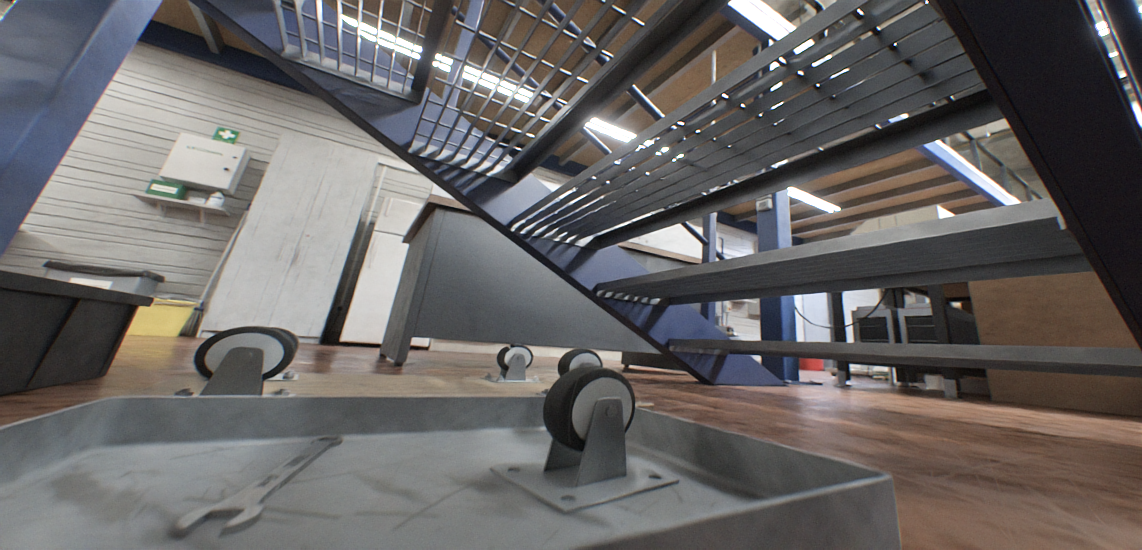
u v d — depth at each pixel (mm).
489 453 313
